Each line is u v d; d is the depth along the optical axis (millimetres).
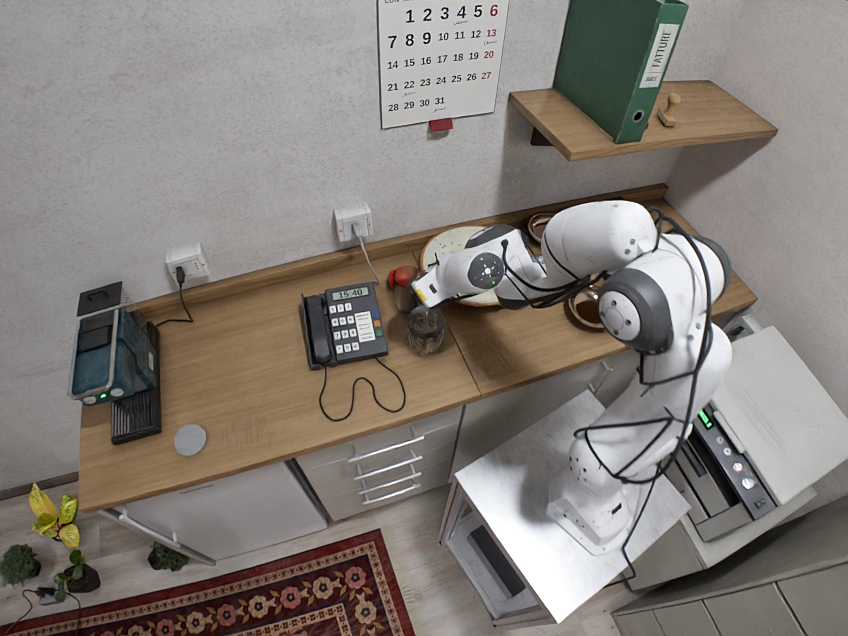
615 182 1525
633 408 679
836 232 1046
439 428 1262
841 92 917
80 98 761
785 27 990
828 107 962
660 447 689
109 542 1656
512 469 1098
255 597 1578
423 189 1278
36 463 1609
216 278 1261
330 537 1736
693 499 1185
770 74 1085
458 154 1222
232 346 1192
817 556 729
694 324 567
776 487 939
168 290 1228
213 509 1210
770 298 1316
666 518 1021
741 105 1178
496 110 1148
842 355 1108
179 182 997
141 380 1037
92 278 1095
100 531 1679
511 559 980
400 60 954
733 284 1376
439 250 1375
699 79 1264
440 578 1655
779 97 1085
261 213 1151
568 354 1201
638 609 1358
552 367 1175
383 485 1366
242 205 1112
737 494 991
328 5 816
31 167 814
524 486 1073
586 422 1176
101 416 1052
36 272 1006
